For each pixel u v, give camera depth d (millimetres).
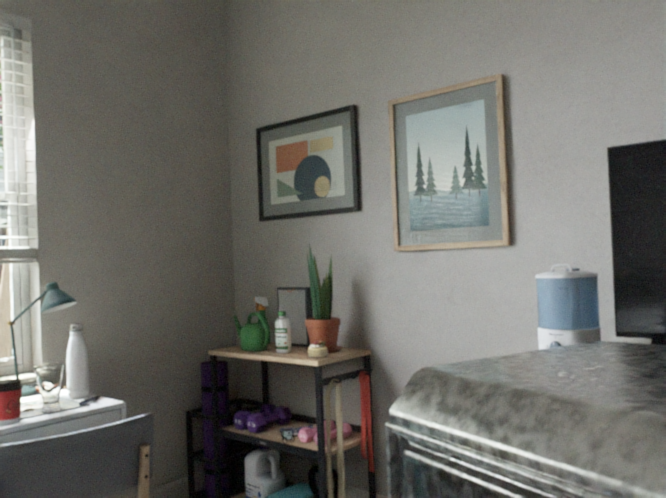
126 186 2784
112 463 1526
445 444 1006
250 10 3124
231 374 3196
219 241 3171
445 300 2424
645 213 1781
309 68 2870
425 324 2484
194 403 3016
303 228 2909
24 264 2514
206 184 3123
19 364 2492
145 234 2848
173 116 2989
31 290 2519
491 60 2284
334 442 2546
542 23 2159
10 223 2483
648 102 1944
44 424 1867
